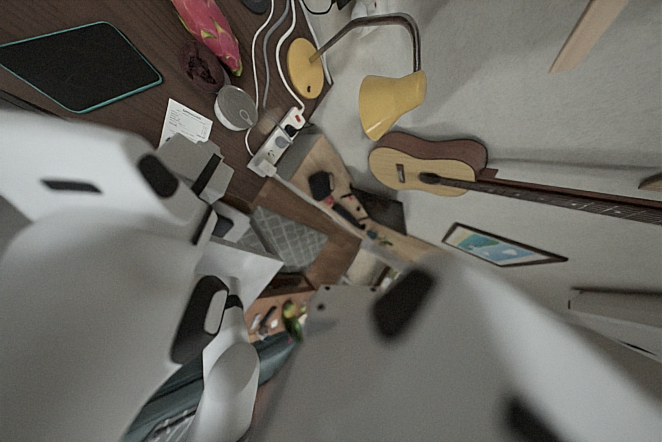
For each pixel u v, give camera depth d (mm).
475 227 840
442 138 478
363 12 292
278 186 1262
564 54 132
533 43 242
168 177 103
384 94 238
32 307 59
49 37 191
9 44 179
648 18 183
